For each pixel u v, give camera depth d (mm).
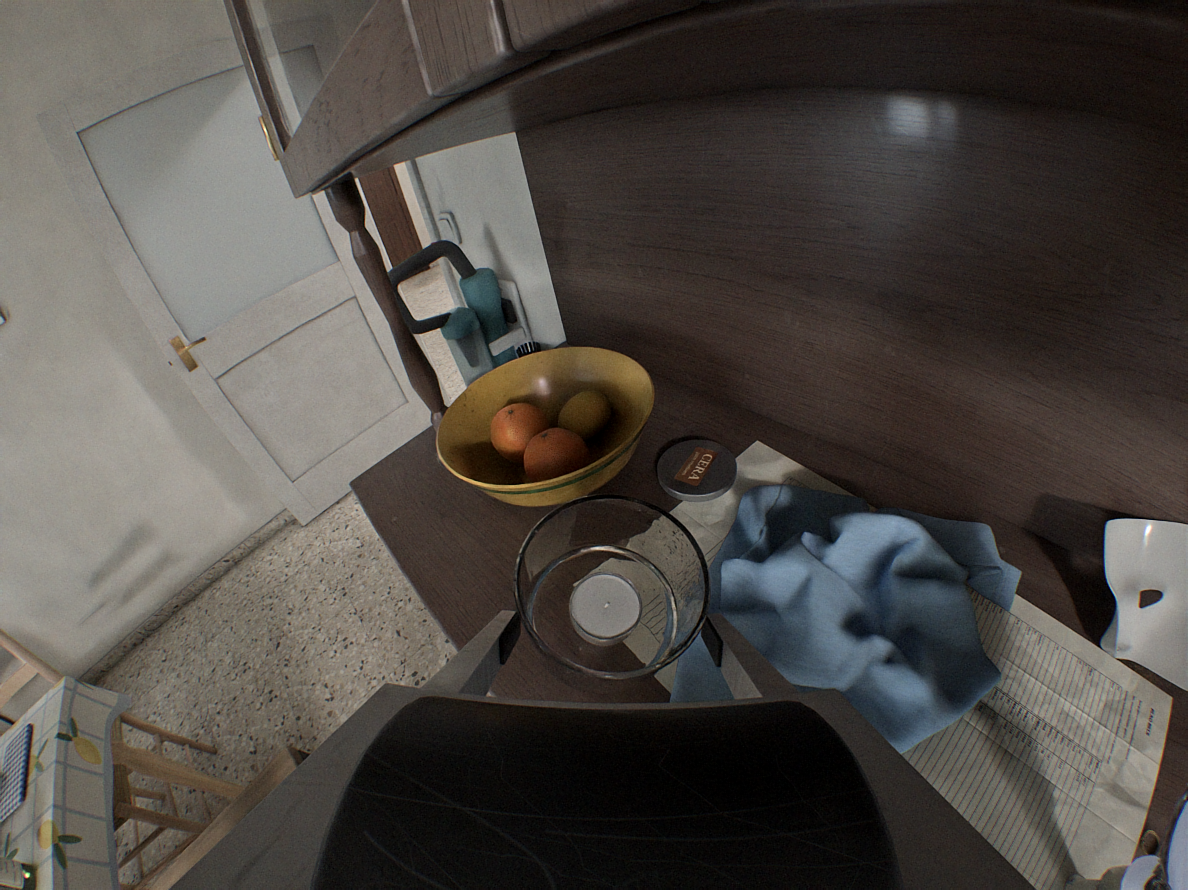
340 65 144
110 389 1047
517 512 495
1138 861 84
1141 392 205
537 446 447
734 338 514
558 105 237
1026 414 296
